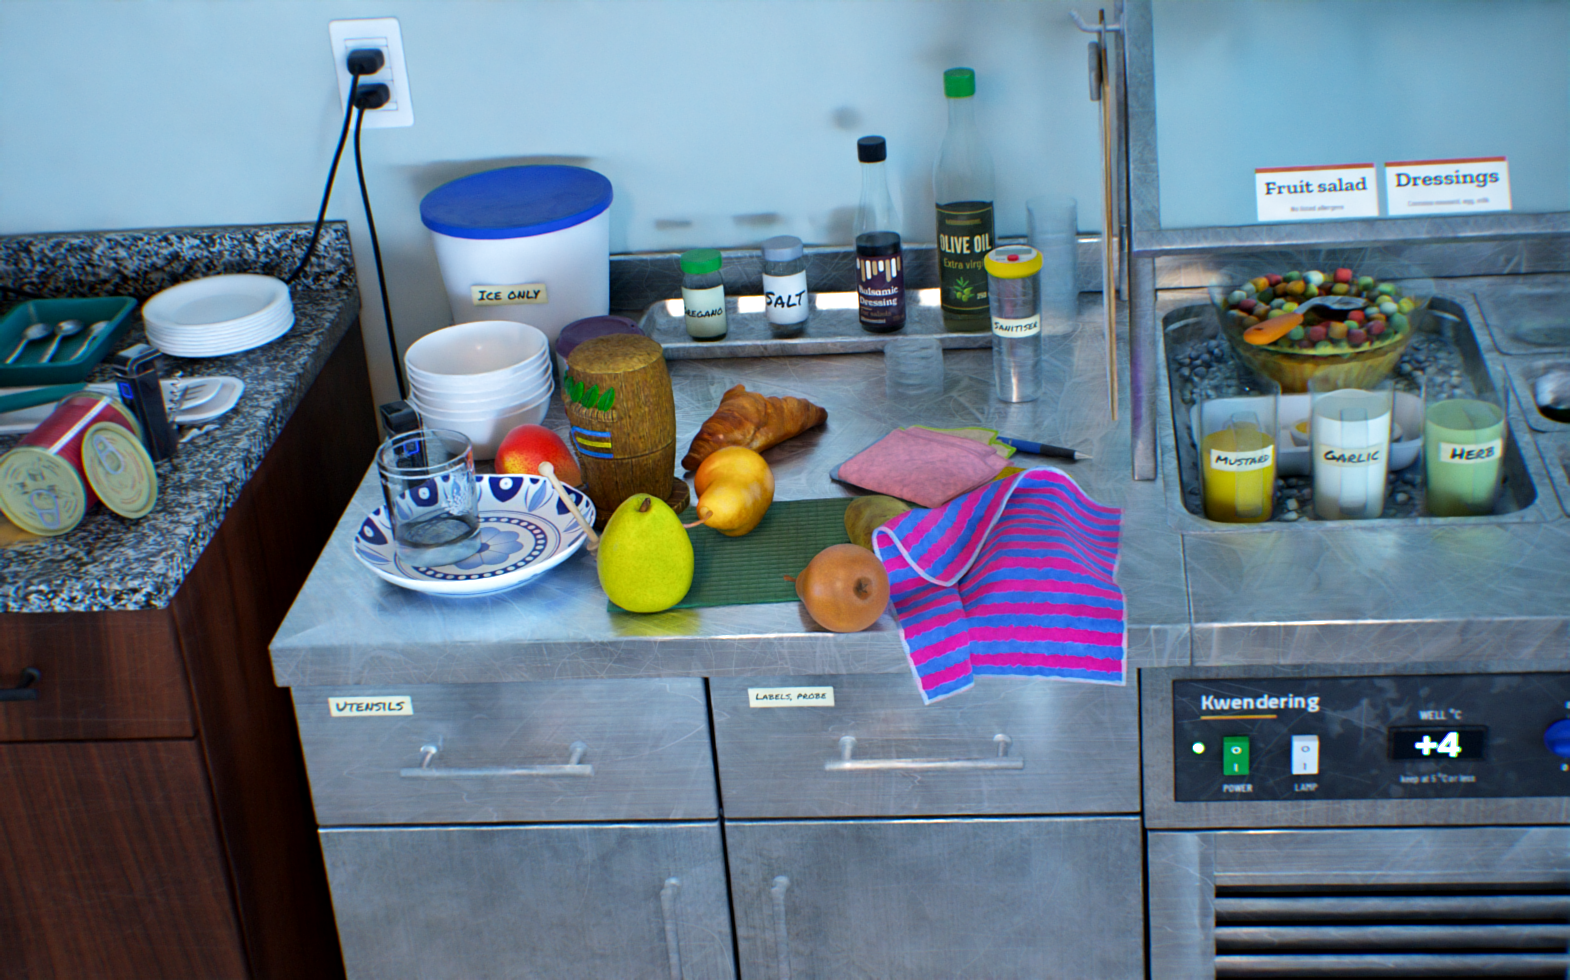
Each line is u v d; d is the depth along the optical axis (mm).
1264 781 2055
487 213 2490
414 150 2660
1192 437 2370
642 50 2586
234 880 2297
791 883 2149
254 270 2708
